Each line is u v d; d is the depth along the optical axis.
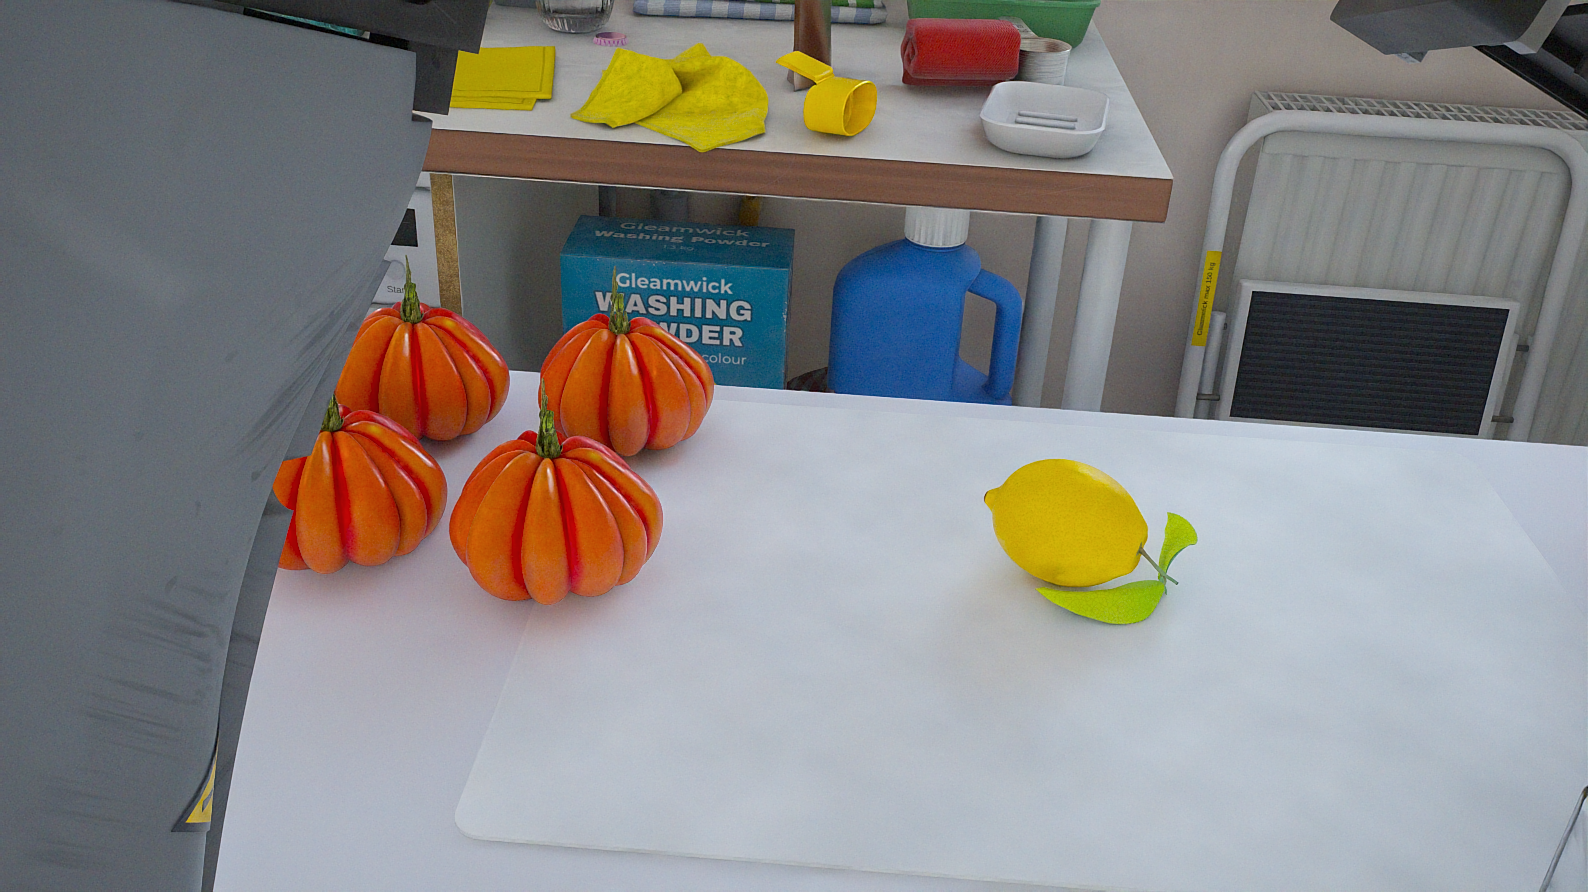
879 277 1.202
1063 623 0.657
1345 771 0.576
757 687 0.605
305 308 0.118
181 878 0.132
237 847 0.515
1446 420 1.604
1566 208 1.546
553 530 0.610
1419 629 0.666
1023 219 1.714
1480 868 0.532
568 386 0.733
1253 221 1.580
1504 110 1.572
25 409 0.101
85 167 0.096
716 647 0.628
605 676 0.607
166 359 0.109
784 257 1.201
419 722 0.579
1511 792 0.570
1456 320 1.562
